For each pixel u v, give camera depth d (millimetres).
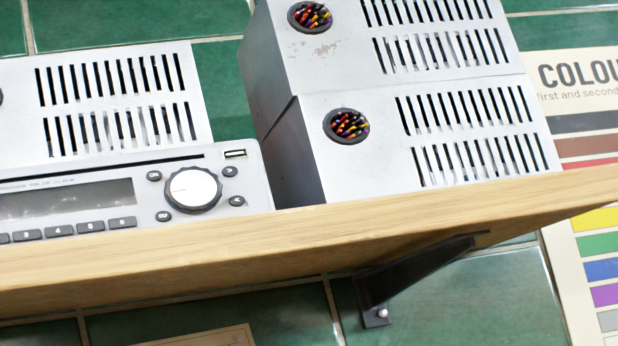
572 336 764
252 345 712
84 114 513
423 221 471
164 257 440
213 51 791
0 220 468
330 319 733
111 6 787
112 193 483
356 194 507
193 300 718
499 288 769
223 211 487
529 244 789
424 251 577
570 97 841
